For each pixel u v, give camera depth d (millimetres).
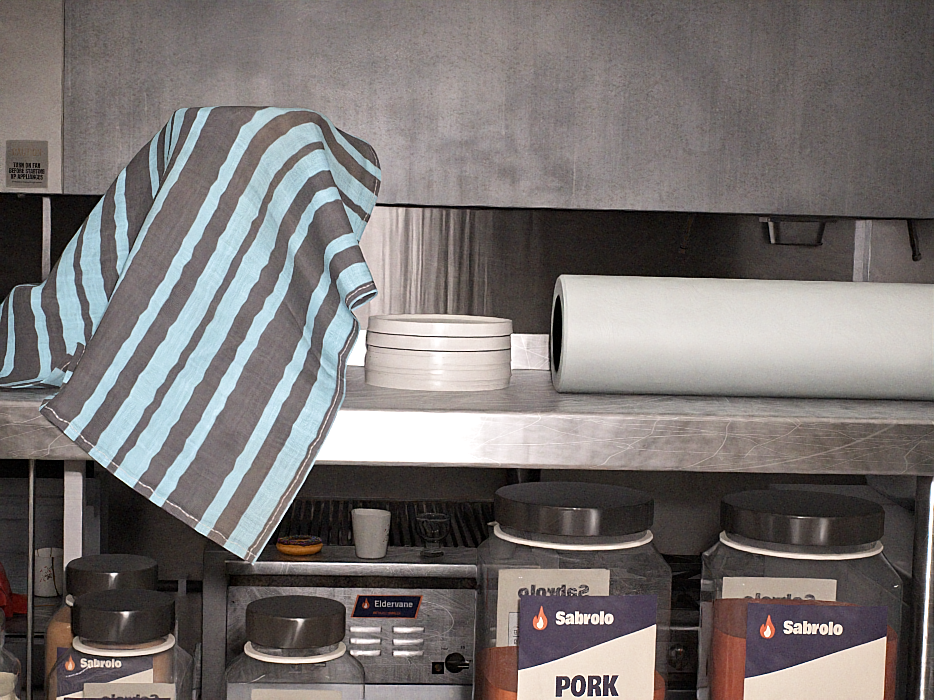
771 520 1128
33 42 3468
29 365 1113
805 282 1118
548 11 3528
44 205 4645
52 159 3490
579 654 1126
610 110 3554
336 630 1063
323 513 4282
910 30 3579
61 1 3464
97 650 1054
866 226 4778
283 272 1026
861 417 1025
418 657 3804
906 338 1093
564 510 1128
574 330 1079
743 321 1088
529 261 4745
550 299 4758
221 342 1005
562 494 1180
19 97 3475
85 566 1184
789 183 3591
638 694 1135
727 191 3584
